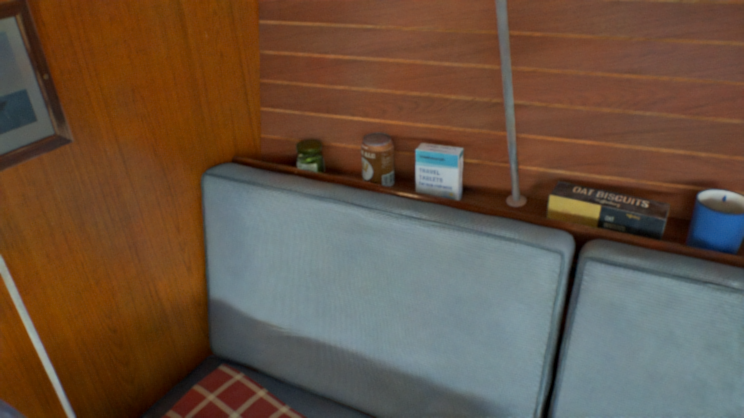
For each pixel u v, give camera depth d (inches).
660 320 31.50
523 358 36.38
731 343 30.29
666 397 32.74
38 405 37.87
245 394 43.03
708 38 36.10
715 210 34.41
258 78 49.42
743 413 31.02
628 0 37.08
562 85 40.40
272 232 42.86
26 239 34.60
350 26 44.90
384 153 43.61
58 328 37.88
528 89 41.37
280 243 42.81
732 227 34.44
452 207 40.40
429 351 39.49
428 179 43.28
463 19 41.44
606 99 39.62
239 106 48.15
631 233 37.61
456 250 36.36
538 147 42.50
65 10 33.54
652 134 39.29
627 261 32.22
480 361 37.71
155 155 41.65
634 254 32.77
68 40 34.10
